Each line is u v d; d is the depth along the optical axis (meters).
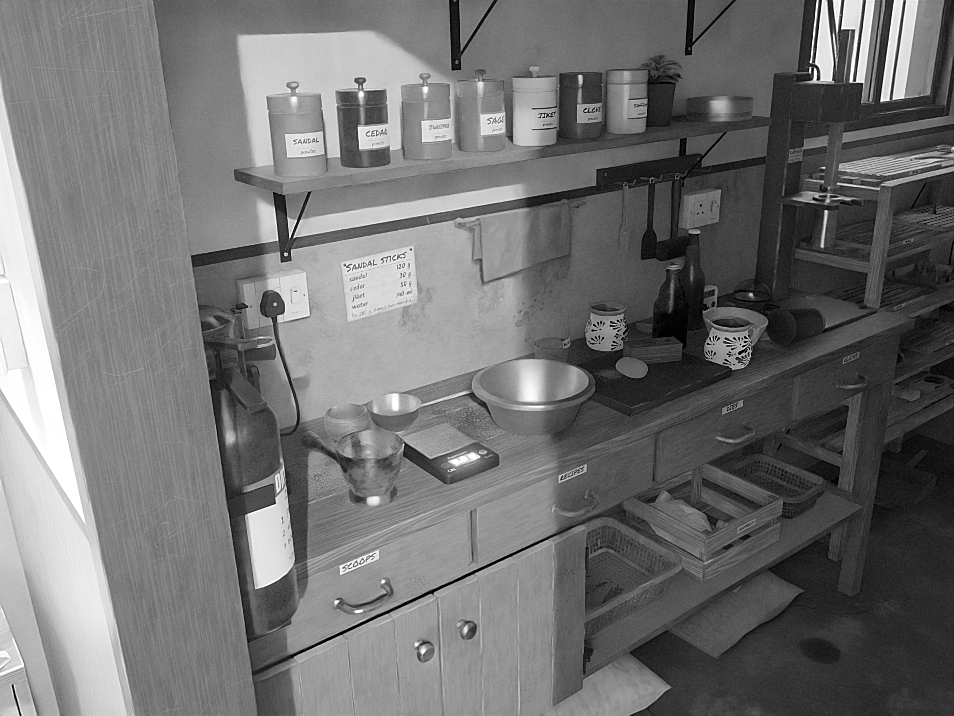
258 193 1.555
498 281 1.949
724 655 2.307
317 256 1.660
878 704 2.128
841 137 2.112
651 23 2.012
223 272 1.557
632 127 1.824
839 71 2.059
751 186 2.403
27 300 0.750
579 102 1.738
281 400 1.699
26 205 0.616
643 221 2.180
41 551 1.163
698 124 1.954
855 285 2.768
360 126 1.457
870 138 2.693
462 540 1.482
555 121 1.694
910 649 2.308
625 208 2.046
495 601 1.572
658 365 1.911
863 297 2.648
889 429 2.728
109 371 0.682
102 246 0.654
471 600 1.533
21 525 1.315
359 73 1.609
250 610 0.981
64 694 1.409
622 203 2.043
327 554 1.303
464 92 1.596
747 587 2.360
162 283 0.688
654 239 2.138
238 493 0.928
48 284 0.638
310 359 1.713
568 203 1.935
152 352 0.699
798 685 2.196
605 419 1.710
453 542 1.470
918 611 2.454
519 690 1.686
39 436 0.899
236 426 0.913
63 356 0.658
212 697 0.825
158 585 0.759
